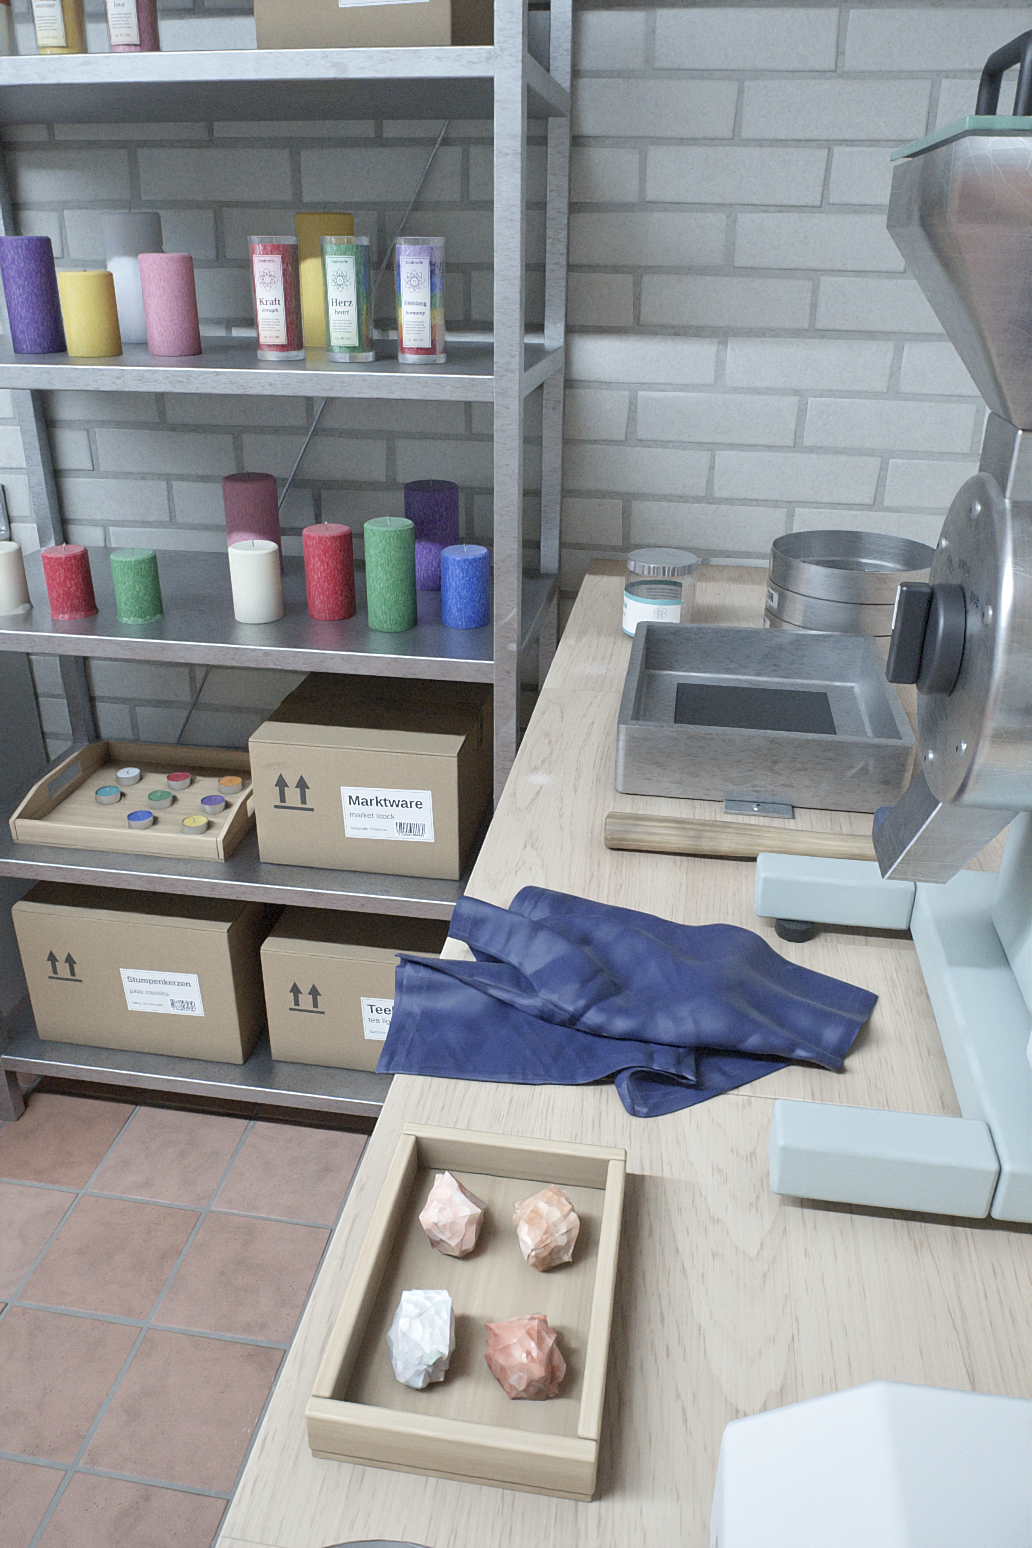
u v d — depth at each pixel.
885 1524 0.337
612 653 1.363
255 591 1.494
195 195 1.631
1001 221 0.424
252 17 1.523
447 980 0.732
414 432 1.731
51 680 2.018
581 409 1.675
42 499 1.833
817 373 1.605
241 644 1.438
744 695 1.185
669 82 1.479
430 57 1.123
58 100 1.323
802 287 1.560
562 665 1.324
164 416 1.781
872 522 1.680
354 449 1.755
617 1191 0.557
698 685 1.209
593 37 1.472
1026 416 0.507
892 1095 0.665
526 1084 0.671
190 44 1.548
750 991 0.711
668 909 0.847
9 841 1.693
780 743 0.974
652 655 1.261
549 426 1.659
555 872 0.895
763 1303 0.533
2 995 1.989
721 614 1.509
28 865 1.640
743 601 1.564
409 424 1.726
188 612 1.557
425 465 1.748
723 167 1.511
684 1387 0.493
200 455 1.797
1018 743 0.522
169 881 1.612
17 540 1.909
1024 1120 0.576
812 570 1.272
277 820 1.608
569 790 1.027
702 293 1.583
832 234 1.525
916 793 0.641
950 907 0.761
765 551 1.724
